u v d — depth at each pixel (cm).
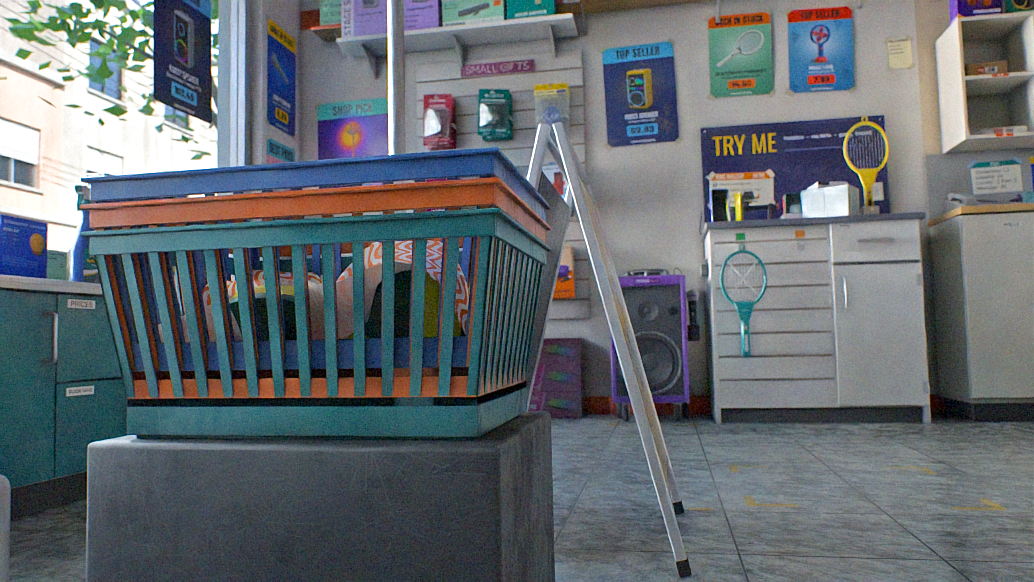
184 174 70.0
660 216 378.7
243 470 67.2
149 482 69.0
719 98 376.5
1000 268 310.2
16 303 167.1
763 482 196.4
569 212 171.9
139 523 69.0
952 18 343.3
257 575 66.4
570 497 183.5
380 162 66.6
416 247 66.0
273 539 66.3
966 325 313.2
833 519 155.8
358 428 68.1
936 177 353.1
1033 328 306.4
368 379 68.2
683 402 332.8
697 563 128.1
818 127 364.5
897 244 314.8
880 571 121.3
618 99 386.3
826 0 369.1
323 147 417.3
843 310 317.4
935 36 358.0
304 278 68.5
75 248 196.2
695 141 377.5
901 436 275.2
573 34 390.2
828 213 327.1
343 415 68.4
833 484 191.6
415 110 408.1
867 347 314.7
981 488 182.2
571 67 390.6
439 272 70.4
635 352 155.1
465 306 72.1
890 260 315.1
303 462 66.1
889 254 315.2
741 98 374.3
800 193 364.3
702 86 378.5
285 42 407.2
